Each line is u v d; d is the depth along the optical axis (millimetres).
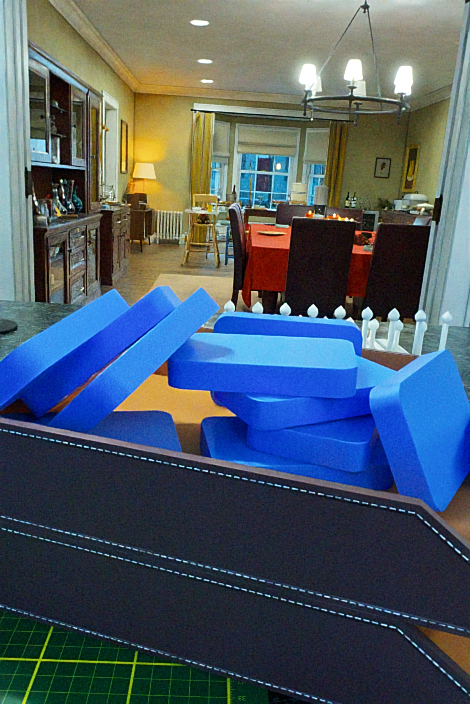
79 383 383
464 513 351
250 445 374
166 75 9317
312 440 356
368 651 279
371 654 279
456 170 2140
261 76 8865
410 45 6450
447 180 2191
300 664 292
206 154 10430
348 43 6542
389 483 373
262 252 4003
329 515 268
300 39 6506
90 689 296
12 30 1995
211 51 7395
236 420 418
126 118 9738
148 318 378
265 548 282
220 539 288
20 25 2092
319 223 3754
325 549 273
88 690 295
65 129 4830
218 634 302
